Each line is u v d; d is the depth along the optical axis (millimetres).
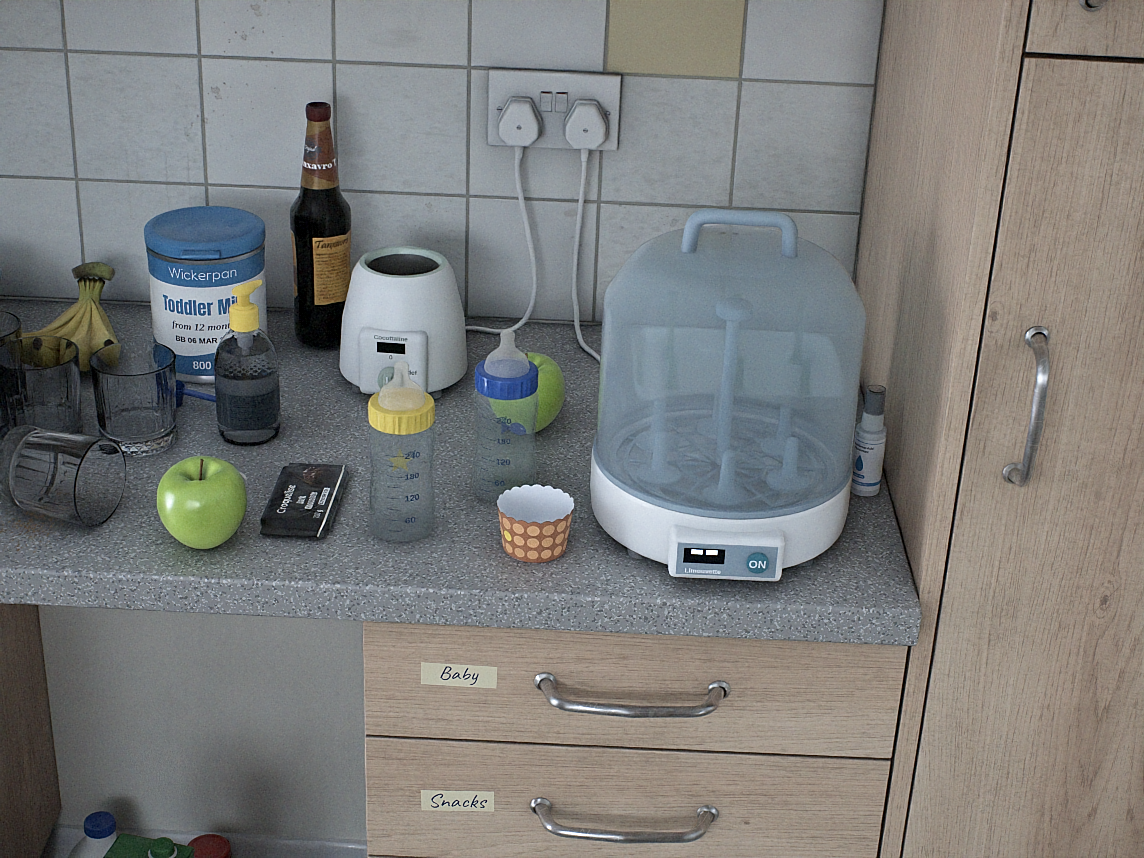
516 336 2076
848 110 1992
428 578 1593
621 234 2064
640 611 1582
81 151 2035
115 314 2089
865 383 1968
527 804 1717
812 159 2018
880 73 1957
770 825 1722
